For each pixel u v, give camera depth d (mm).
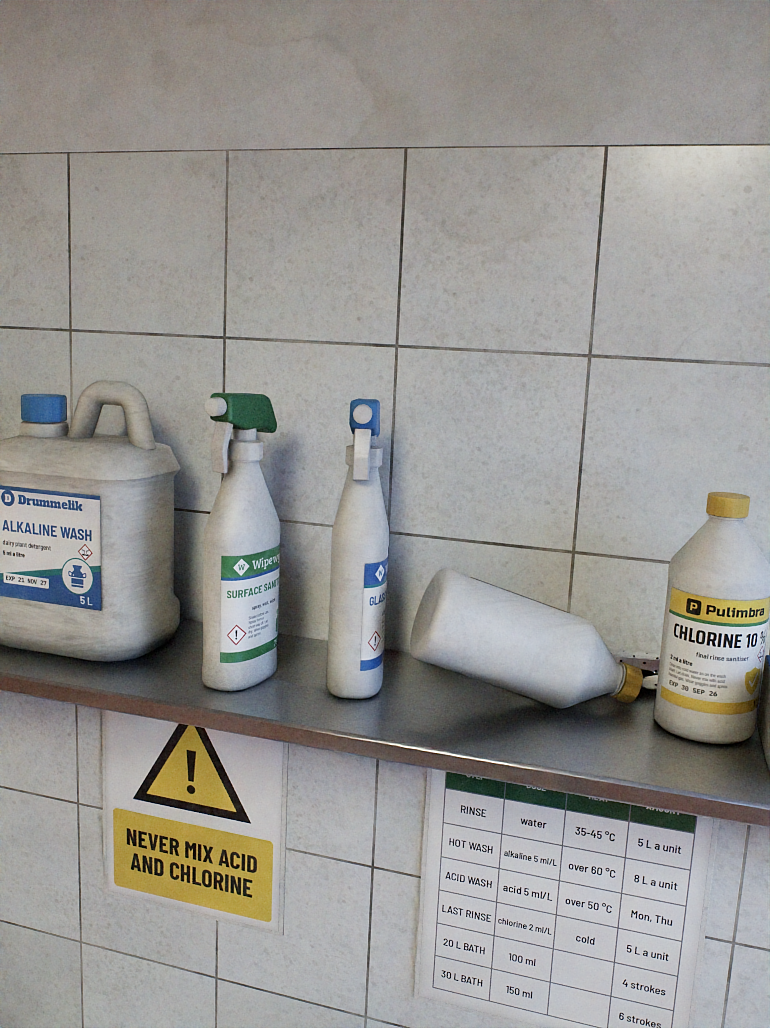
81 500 953
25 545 982
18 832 1291
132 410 977
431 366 1016
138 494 965
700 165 906
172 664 999
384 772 1111
